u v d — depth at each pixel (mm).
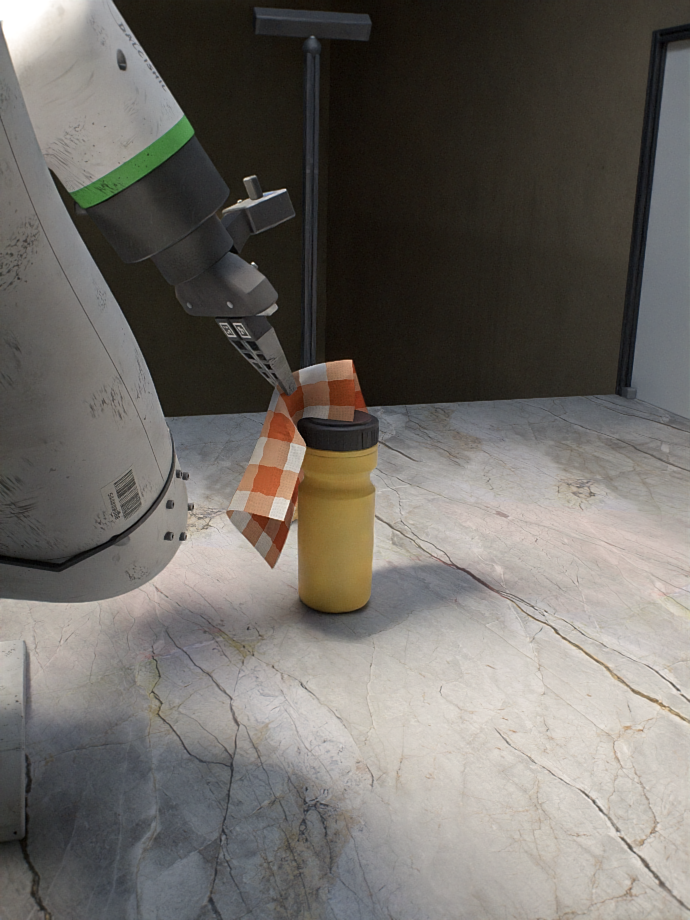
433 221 2901
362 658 808
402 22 3049
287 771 655
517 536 1085
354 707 735
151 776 646
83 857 570
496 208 2489
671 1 1756
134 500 517
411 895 546
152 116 688
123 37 678
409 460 1356
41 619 863
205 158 731
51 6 647
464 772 659
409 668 794
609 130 1972
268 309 744
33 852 573
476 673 788
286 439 799
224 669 785
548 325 2264
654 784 651
